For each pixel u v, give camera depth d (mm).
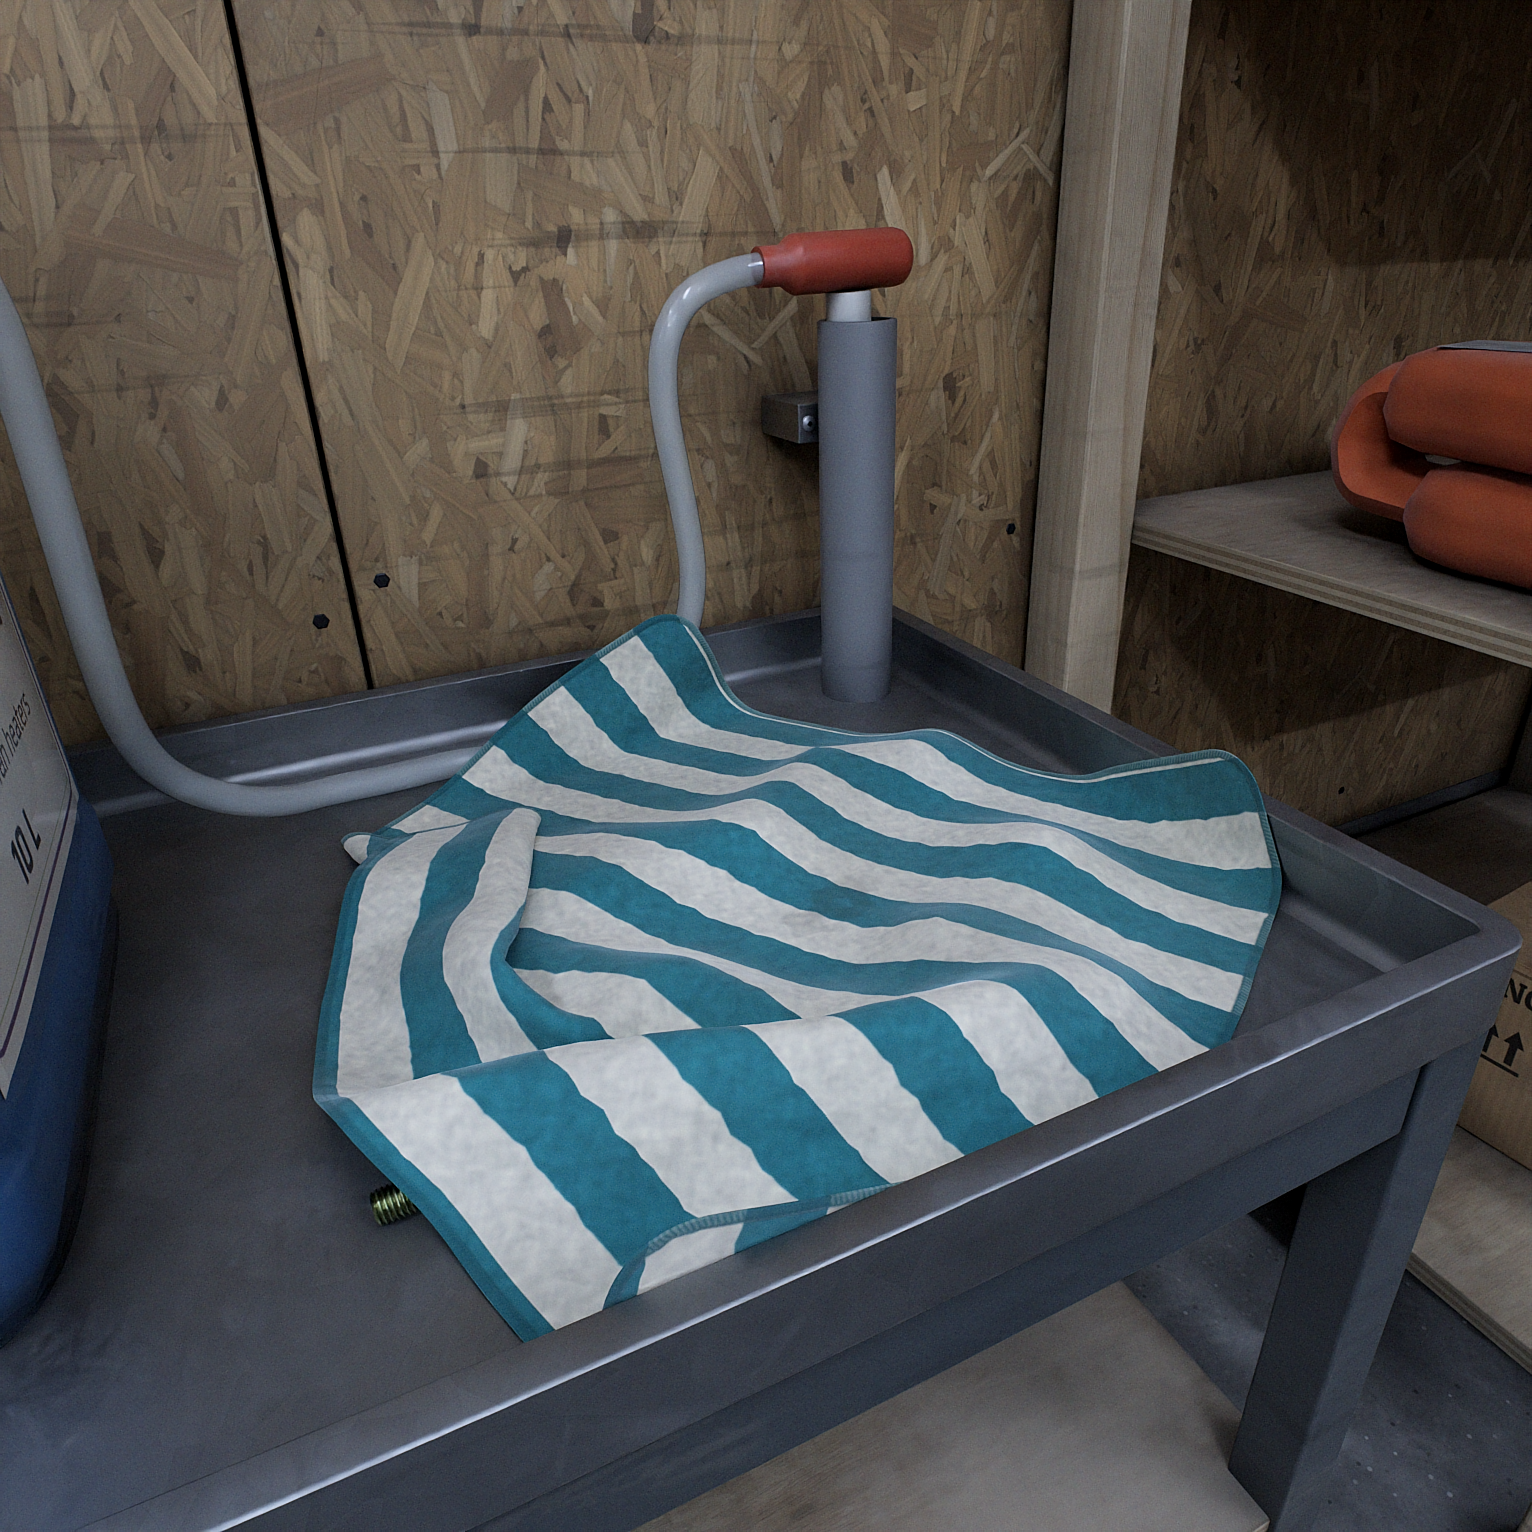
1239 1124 290
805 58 524
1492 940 329
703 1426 247
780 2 509
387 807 499
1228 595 808
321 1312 261
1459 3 686
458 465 528
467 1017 342
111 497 468
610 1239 275
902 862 437
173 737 505
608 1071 287
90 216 427
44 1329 258
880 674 591
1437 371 534
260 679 526
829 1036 294
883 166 562
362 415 500
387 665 551
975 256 606
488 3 458
